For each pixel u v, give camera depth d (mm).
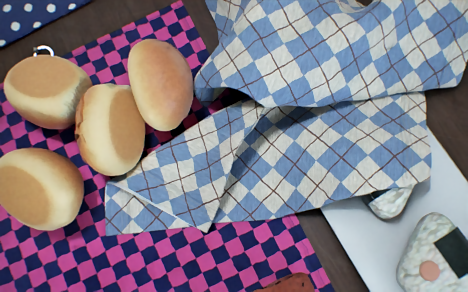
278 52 421
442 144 466
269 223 453
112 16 534
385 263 427
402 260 408
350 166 420
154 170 453
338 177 423
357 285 432
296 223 452
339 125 447
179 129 487
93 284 447
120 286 445
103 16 535
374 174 412
